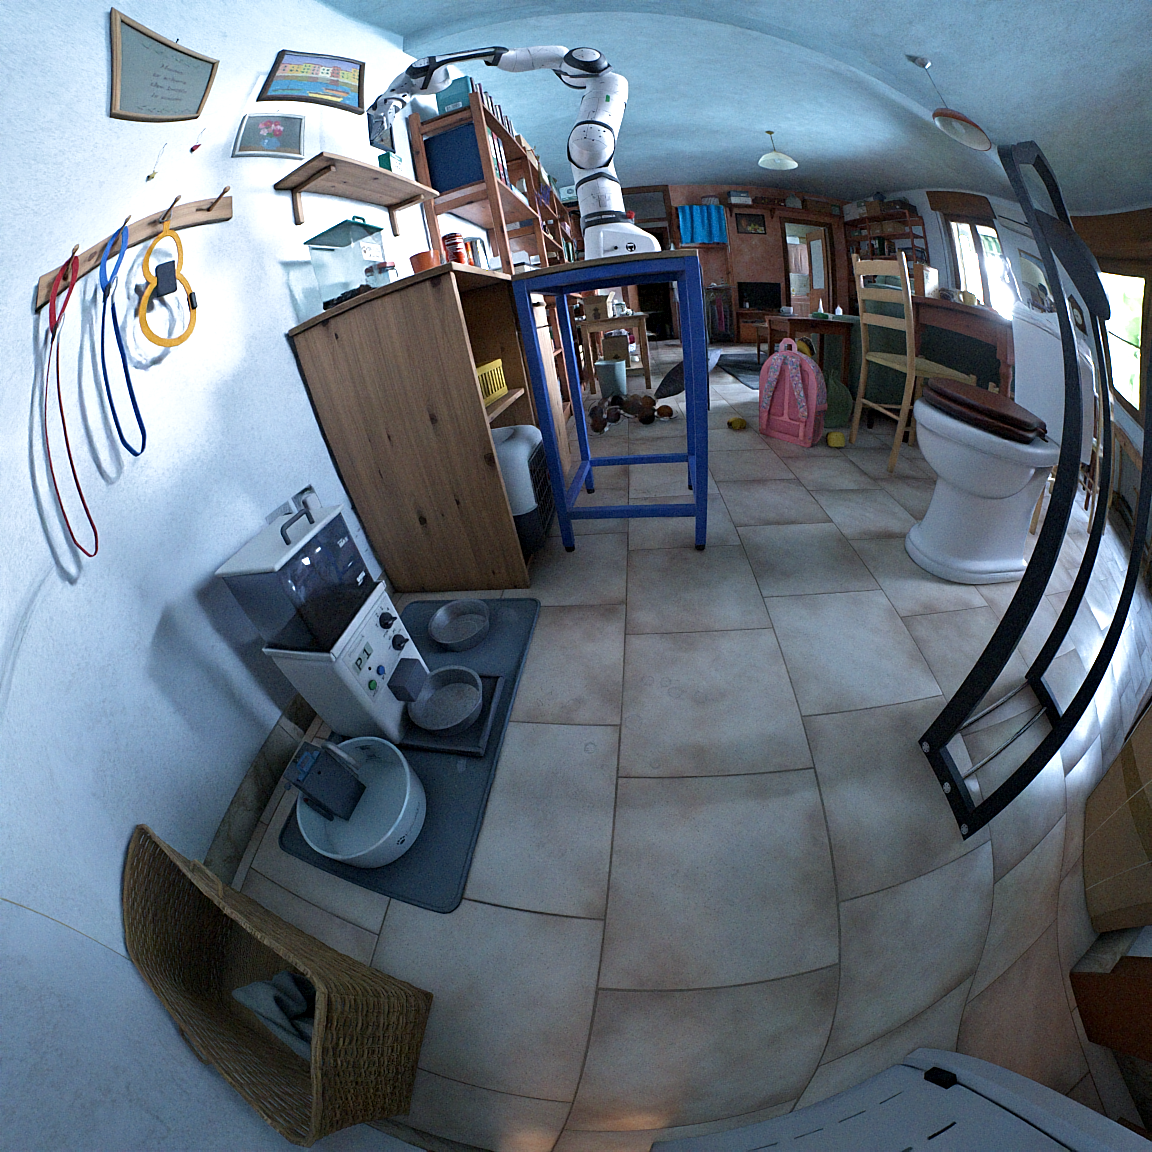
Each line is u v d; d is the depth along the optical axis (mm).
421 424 799
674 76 1261
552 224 2396
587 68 417
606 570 1052
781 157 2127
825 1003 212
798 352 1397
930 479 1190
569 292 1039
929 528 799
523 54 373
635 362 3120
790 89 975
